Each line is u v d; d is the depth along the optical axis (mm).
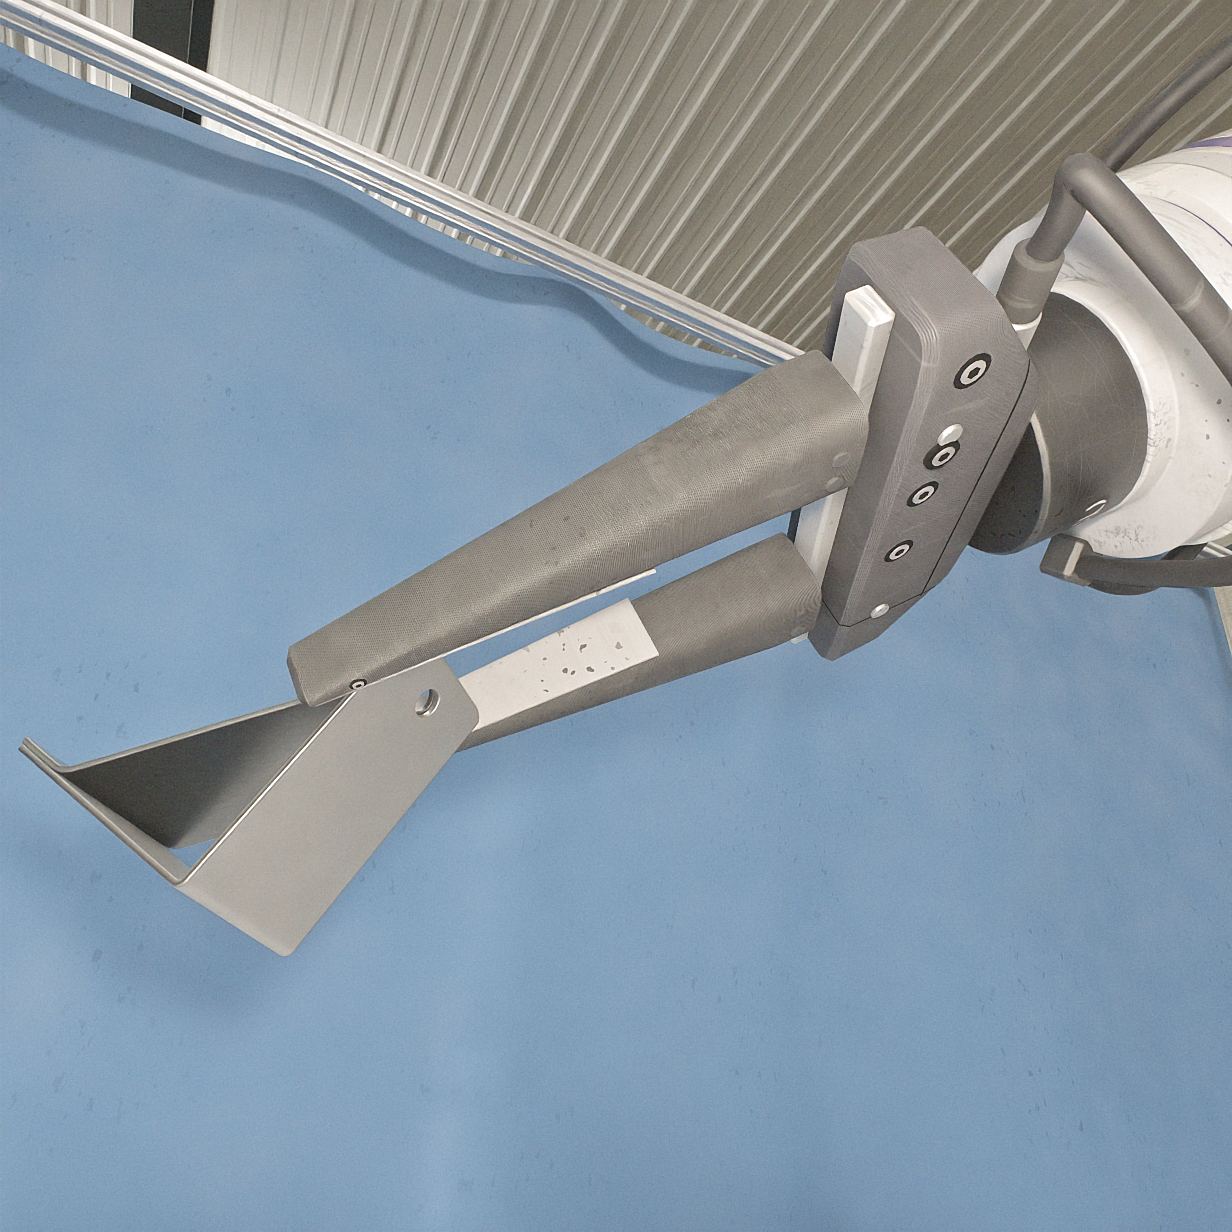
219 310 611
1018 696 816
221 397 583
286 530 574
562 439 690
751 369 844
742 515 194
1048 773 795
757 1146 545
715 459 186
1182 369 210
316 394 622
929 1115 612
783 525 780
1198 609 1049
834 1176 580
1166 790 887
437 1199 446
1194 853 862
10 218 582
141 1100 431
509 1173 471
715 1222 518
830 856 676
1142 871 820
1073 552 263
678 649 240
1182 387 212
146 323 587
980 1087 629
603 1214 500
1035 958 694
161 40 1812
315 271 658
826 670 747
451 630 186
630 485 188
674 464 187
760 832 638
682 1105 541
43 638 483
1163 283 166
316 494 596
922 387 176
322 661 189
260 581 552
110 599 503
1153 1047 738
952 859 705
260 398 595
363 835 208
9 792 446
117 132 641
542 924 535
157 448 552
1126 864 813
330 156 666
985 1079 633
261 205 663
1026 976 683
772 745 675
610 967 560
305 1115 460
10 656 474
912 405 181
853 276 181
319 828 196
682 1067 551
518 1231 466
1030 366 189
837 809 696
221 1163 439
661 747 643
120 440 547
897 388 183
